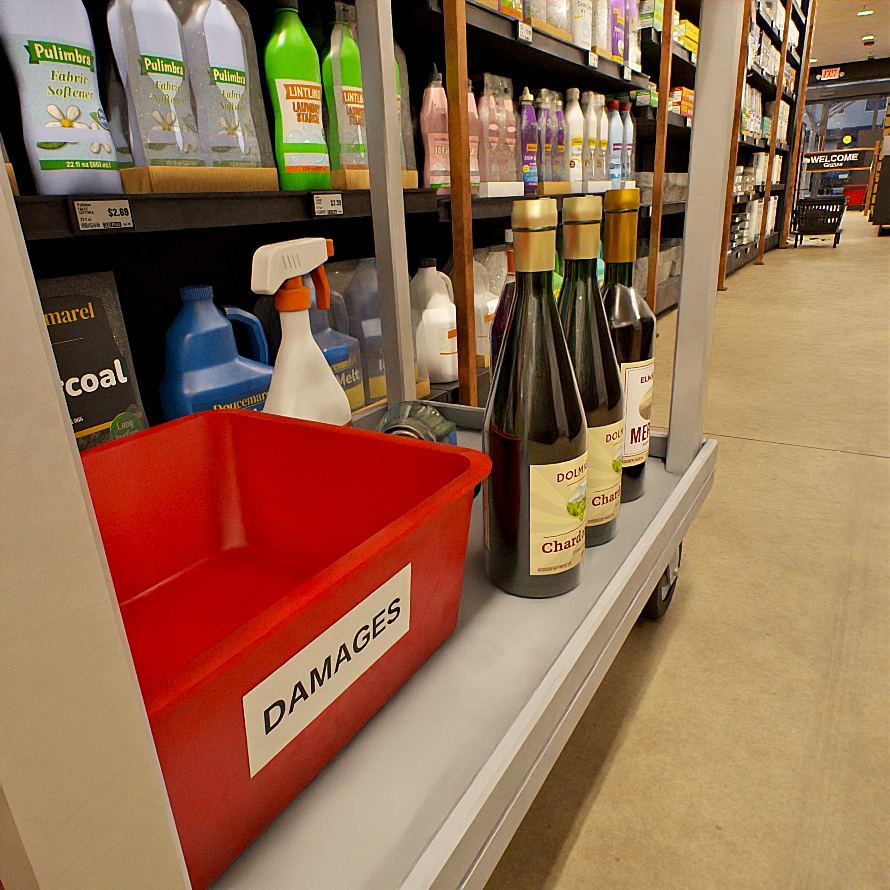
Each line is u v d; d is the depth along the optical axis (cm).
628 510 65.4
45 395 12.8
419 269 136.9
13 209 12.0
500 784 32.7
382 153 80.4
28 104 65.4
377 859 31.8
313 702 33.9
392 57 78.5
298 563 57.4
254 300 138.4
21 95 65.4
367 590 35.7
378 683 39.6
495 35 132.8
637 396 63.2
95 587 14.3
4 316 12.0
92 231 67.7
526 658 45.1
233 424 58.3
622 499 67.8
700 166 62.5
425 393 130.4
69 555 13.7
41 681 13.6
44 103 65.8
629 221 59.6
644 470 67.1
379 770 36.8
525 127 151.7
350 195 101.2
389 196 82.0
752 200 408.1
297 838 33.0
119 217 69.8
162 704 23.9
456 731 39.2
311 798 35.2
